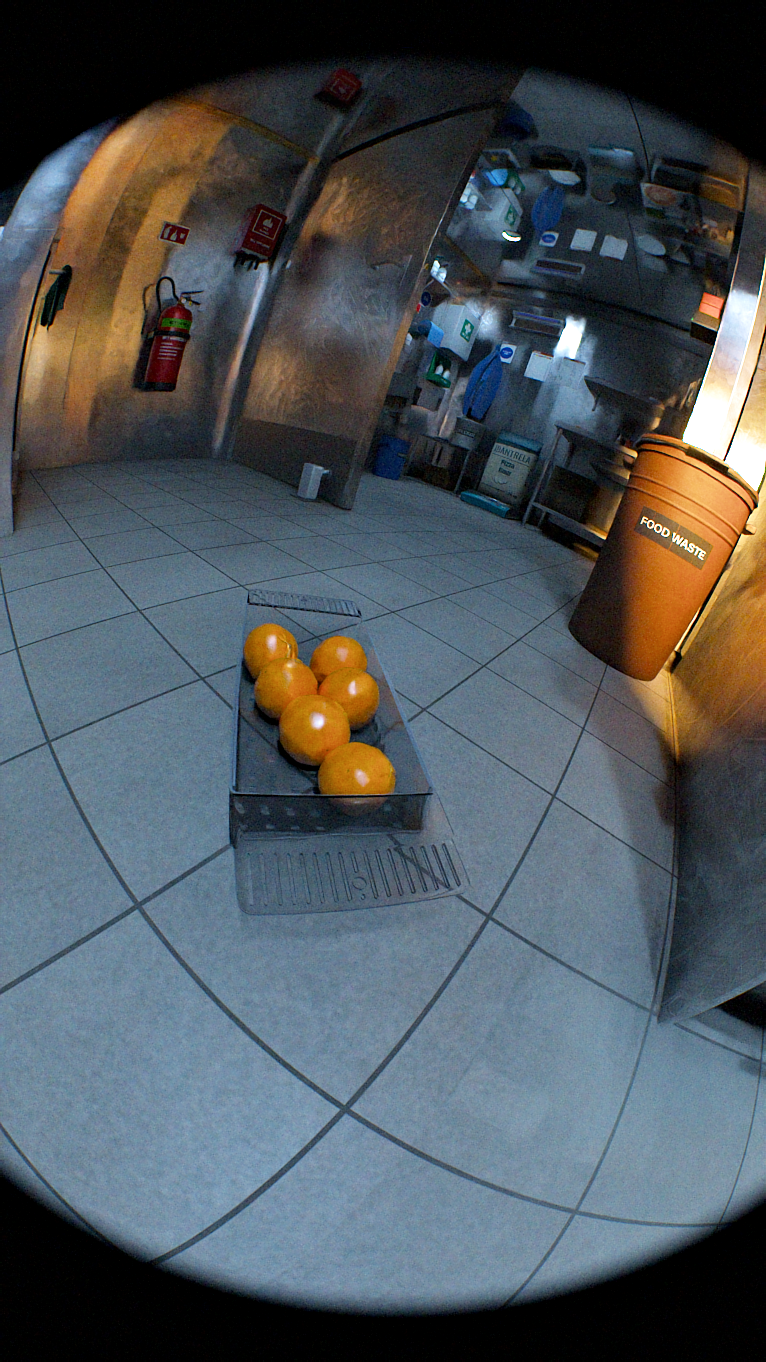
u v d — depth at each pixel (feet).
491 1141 0.449
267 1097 0.464
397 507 5.836
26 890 0.586
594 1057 0.643
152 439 5.027
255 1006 0.630
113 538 2.272
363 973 0.773
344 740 1.187
